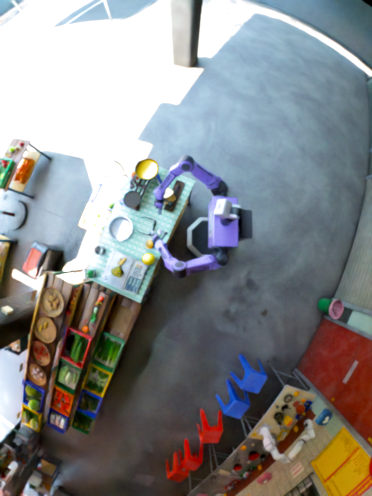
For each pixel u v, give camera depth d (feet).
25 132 7.717
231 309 9.039
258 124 7.503
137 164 5.314
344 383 6.027
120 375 9.748
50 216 8.568
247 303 8.974
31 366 6.618
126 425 10.314
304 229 8.316
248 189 8.143
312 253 8.482
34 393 6.531
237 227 4.258
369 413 4.213
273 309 8.981
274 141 7.631
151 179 5.849
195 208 8.380
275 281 8.770
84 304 6.832
